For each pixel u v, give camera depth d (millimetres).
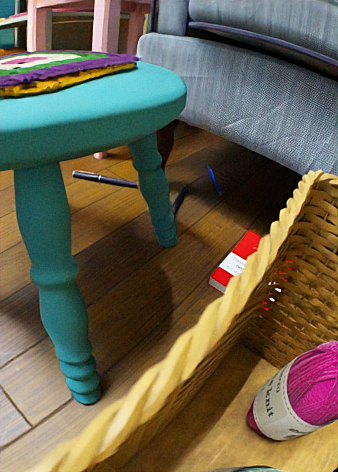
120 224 482
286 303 248
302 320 239
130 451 117
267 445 204
